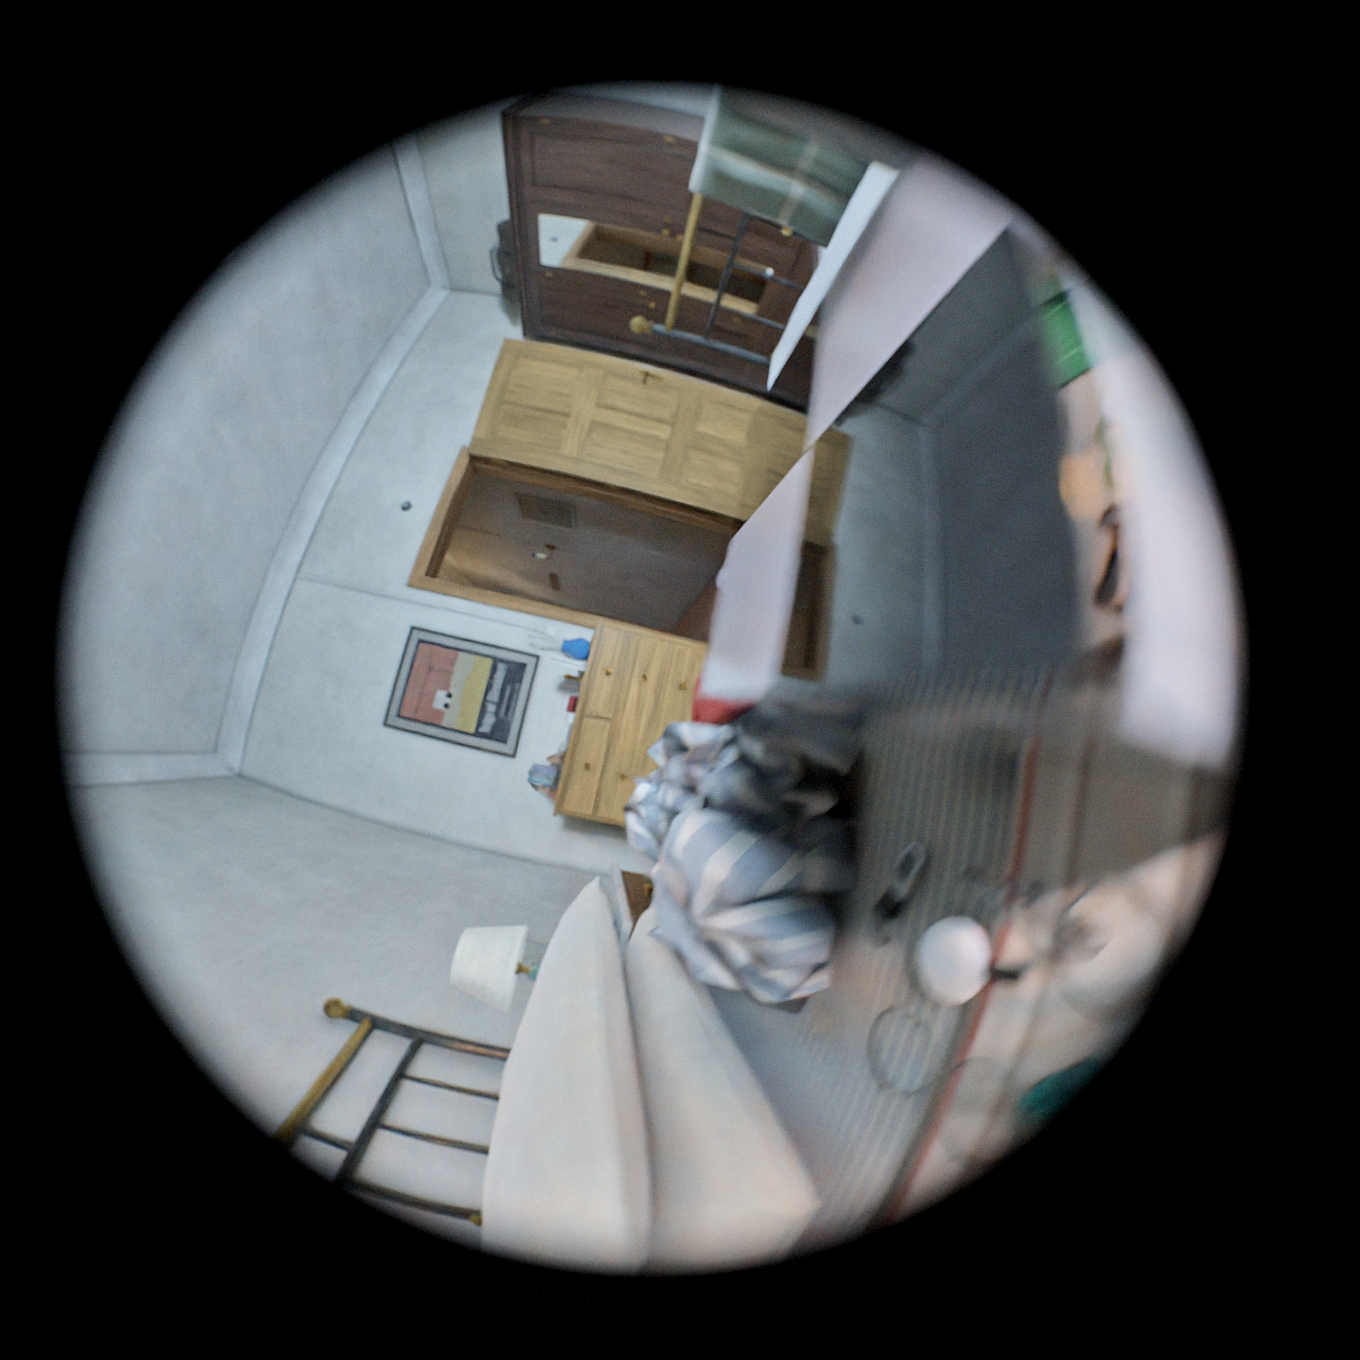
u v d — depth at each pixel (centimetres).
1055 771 17.1
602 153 132.4
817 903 30.5
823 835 31.9
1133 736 5.4
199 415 125.7
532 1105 27.1
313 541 223.9
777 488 17.0
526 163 137.9
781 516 15.8
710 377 287.6
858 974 27.5
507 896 164.4
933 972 19.7
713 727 47.5
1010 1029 14.4
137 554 116.5
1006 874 18.3
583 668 195.4
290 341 159.5
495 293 271.6
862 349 10.7
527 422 241.0
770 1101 30.9
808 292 76.7
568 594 511.2
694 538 315.1
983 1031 15.7
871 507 9.3
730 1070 29.8
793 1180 17.1
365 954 94.8
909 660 7.1
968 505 6.1
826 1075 26.1
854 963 28.4
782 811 34.1
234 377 135.9
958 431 6.4
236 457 157.3
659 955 54.9
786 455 16.6
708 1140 22.8
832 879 31.2
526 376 236.9
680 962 53.1
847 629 9.5
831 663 9.9
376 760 213.1
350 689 216.1
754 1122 23.3
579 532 342.8
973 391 6.0
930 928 21.5
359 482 234.0
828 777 38.7
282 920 93.2
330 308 175.0
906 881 25.3
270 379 158.6
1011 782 20.1
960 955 18.5
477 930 94.4
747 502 21.7
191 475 133.8
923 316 7.6
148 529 119.0
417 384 250.4
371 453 238.0
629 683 195.3
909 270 8.2
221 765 187.6
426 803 214.3
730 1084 28.1
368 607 224.5
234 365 132.7
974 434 6.0
